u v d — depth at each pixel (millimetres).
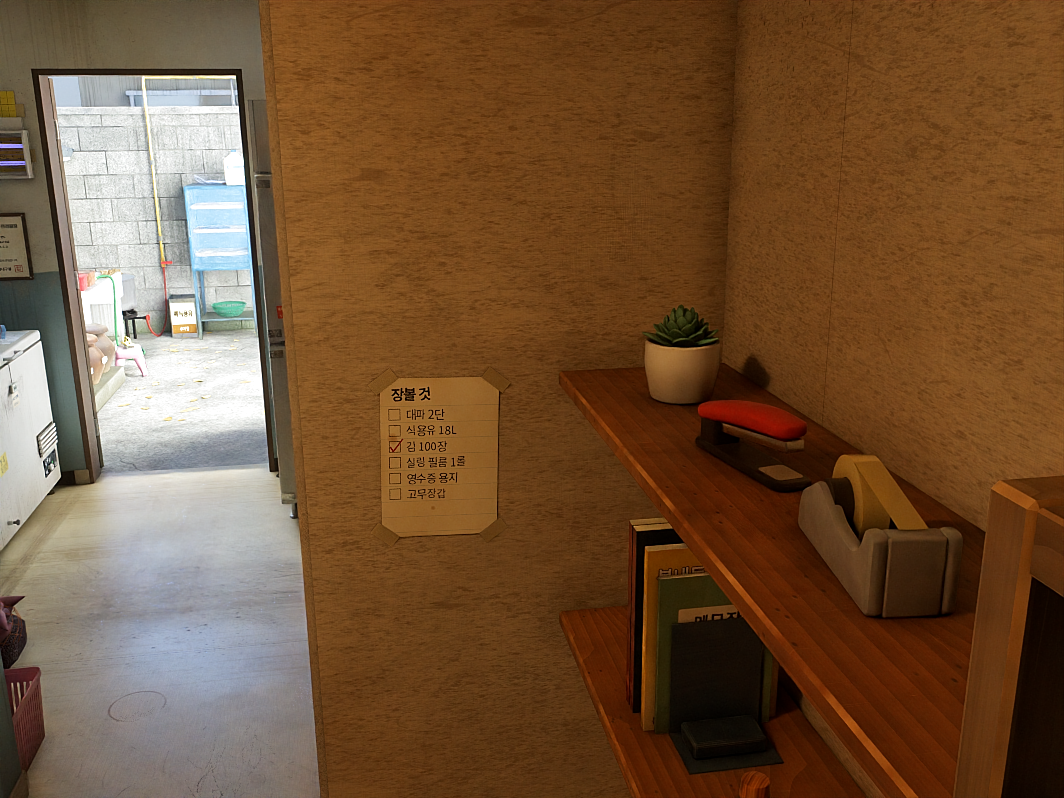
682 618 1034
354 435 1241
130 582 4147
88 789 2861
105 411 6606
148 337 8869
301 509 1259
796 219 1057
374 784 1379
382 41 1125
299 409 1225
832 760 1022
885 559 613
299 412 1226
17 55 4693
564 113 1181
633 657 1087
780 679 1168
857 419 949
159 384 7276
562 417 1283
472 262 1209
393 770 1378
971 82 747
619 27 1166
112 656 3573
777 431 830
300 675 3441
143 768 2952
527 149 1185
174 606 3938
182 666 3503
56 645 3651
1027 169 690
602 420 1041
